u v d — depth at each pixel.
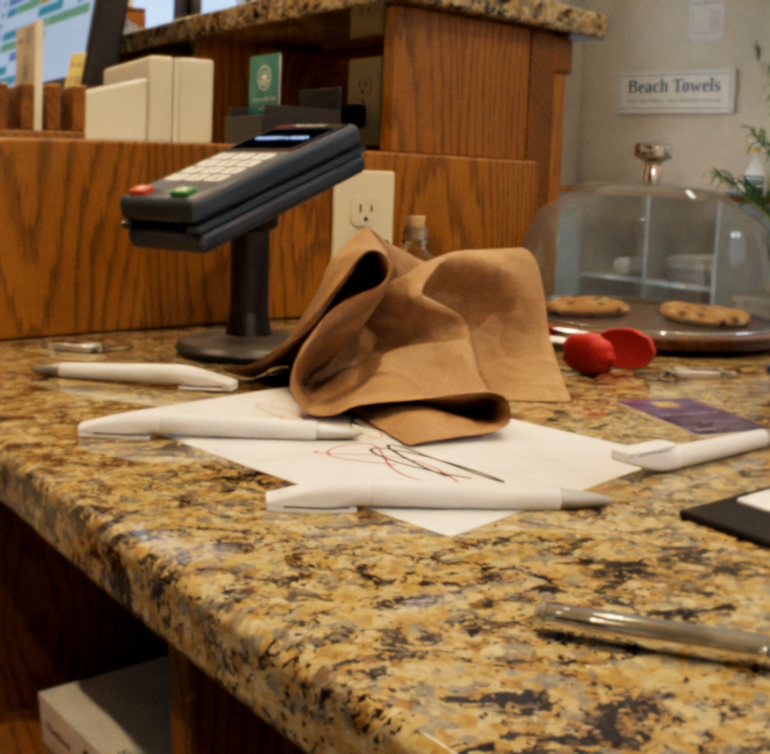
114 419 0.483
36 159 0.736
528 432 0.526
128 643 0.879
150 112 0.947
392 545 0.357
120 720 0.721
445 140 1.017
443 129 1.012
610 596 0.317
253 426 0.489
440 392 0.564
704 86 4.799
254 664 0.285
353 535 0.365
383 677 0.260
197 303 0.846
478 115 1.039
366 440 0.498
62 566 0.826
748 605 0.310
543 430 0.531
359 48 1.297
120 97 0.927
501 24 1.038
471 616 0.300
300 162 0.689
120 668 0.877
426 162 0.978
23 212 0.737
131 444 0.474
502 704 0.247
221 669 0.301
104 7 1.152
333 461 0.459
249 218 0.660
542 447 0.497
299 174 0.697
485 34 1.026
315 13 1.025
